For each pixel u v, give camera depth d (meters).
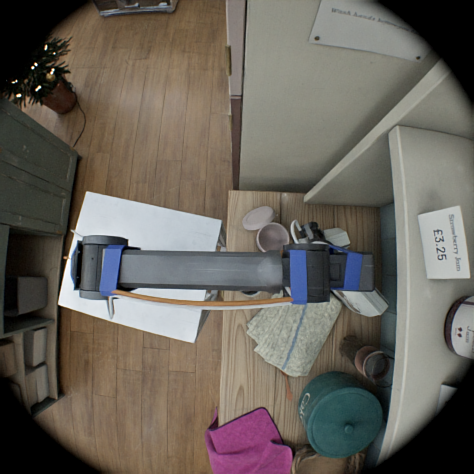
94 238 0.295
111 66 1.771
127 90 1.738
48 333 1.423
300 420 0.618
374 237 0.679
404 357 0.245
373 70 0.277
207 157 1.660
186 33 1.801
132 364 1.493
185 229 0.714
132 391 1.470
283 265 0.277
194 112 1.704
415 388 0.237
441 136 0.275
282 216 0.690
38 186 1.245
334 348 0.642
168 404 1.458
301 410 0.589
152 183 1.642
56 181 1.393
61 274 1.554
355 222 0.685
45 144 1.276
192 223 0.716
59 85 1.467
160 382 1.477
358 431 0.519
